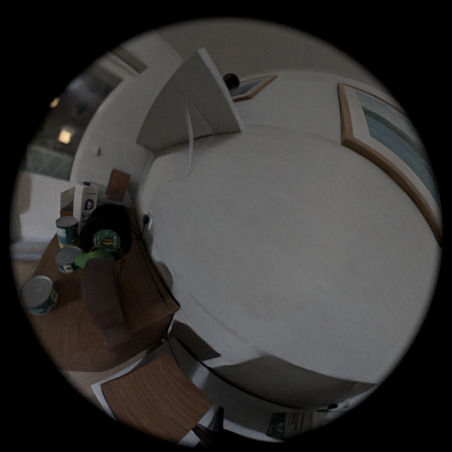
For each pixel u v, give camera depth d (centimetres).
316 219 11.3
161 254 30.1
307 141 10.9
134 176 64.0
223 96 8.2
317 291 10.0
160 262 30.4
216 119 15.6
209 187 21.4
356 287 6.1
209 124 18.1
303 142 11.3
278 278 13.5
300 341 8.9
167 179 33.1
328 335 6.4
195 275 21.7
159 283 26.3
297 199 12.8
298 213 12.8
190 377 11.1
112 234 16.8
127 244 22.1
